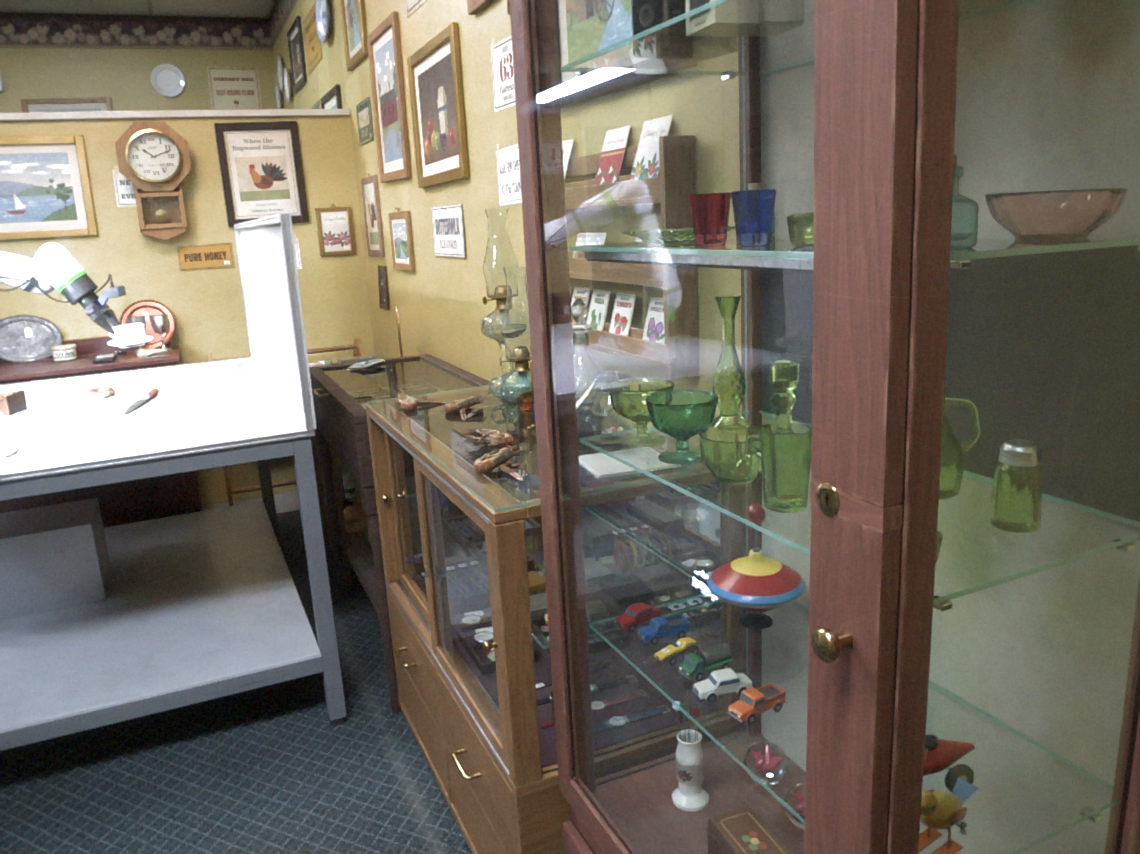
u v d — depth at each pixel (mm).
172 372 3347
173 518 3618
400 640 2228
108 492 3628
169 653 2434
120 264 3864
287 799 2143
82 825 2074
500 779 1513
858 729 694
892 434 623
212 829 2043
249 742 2394
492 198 2493
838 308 647
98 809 2132
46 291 2816
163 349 3713
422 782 2186
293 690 2659
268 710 2553
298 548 3859
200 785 2212
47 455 2135
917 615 668
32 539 2697
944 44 574
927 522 653
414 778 2204
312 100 5083
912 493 640
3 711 2162
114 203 3808
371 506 2347
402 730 2419
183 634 2548
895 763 692
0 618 2699
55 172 3684
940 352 625
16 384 3289
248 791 2180
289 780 2218
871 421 632
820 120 635
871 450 636
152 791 2195
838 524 682
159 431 2336
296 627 2560
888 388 613
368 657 2844
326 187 4169
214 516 3617
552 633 1331
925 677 686
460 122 2605
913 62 568
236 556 3152
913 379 619
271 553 3165
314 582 2352
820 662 728
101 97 6033
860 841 711
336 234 4219
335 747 2353
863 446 644
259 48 6410
